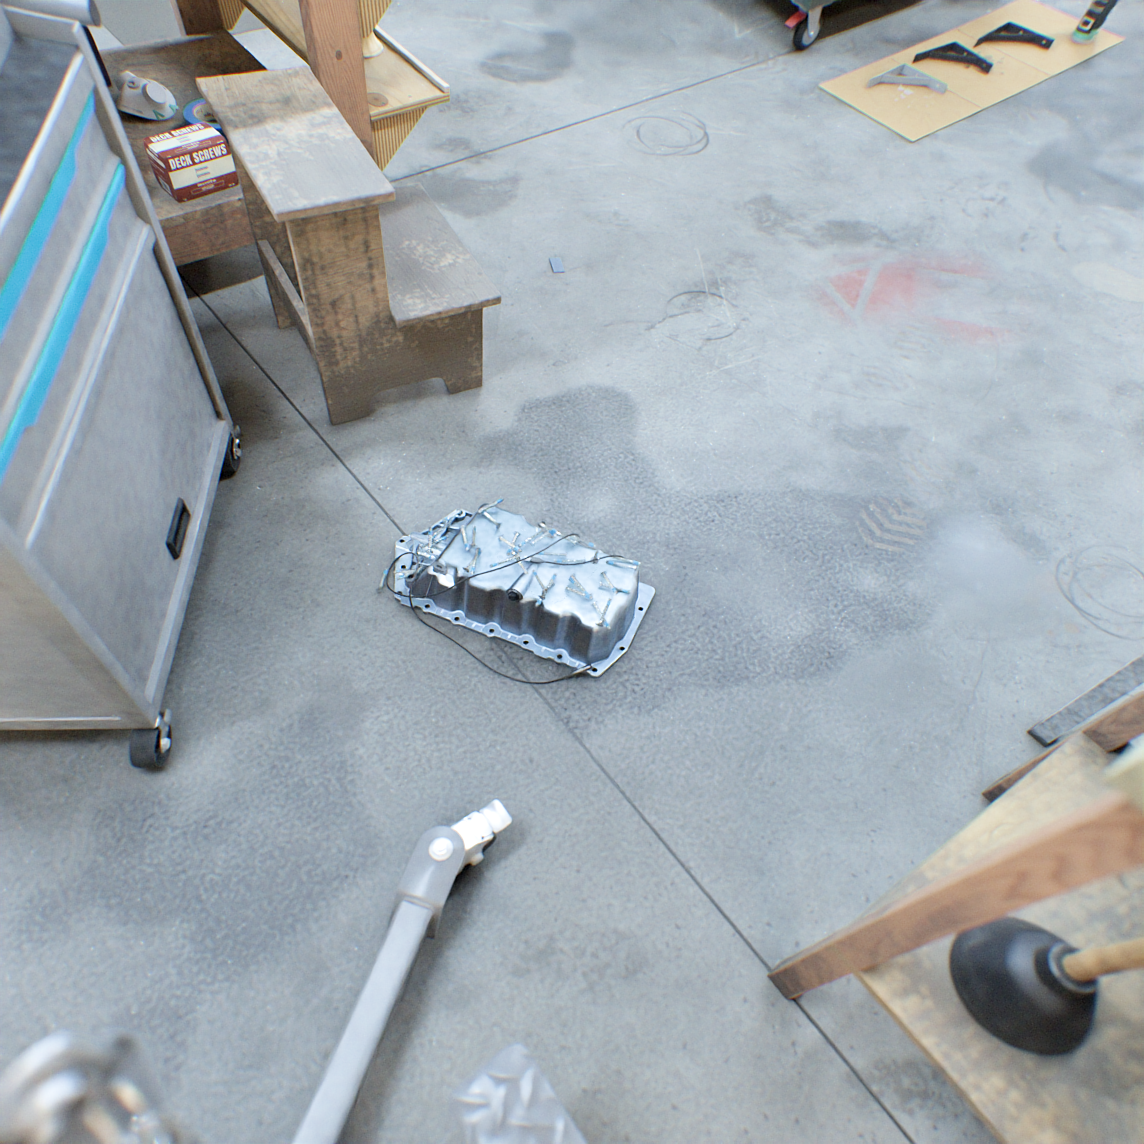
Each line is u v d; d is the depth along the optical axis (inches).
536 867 50.19
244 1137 42.44
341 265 56.86
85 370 41.40
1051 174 96.03
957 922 30.52
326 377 63.83
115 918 47.14
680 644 59.34
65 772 51.25
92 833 49.46
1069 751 45.55
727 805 53.20
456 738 54.17
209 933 47.04
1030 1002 35.95
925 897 31.32
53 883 47.91
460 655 57.47
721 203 89.06
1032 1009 35.99
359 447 67.04
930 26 112.76
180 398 54.00
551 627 55.73
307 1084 43.68
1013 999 36.36
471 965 47.11
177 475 53.61
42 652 41.74
